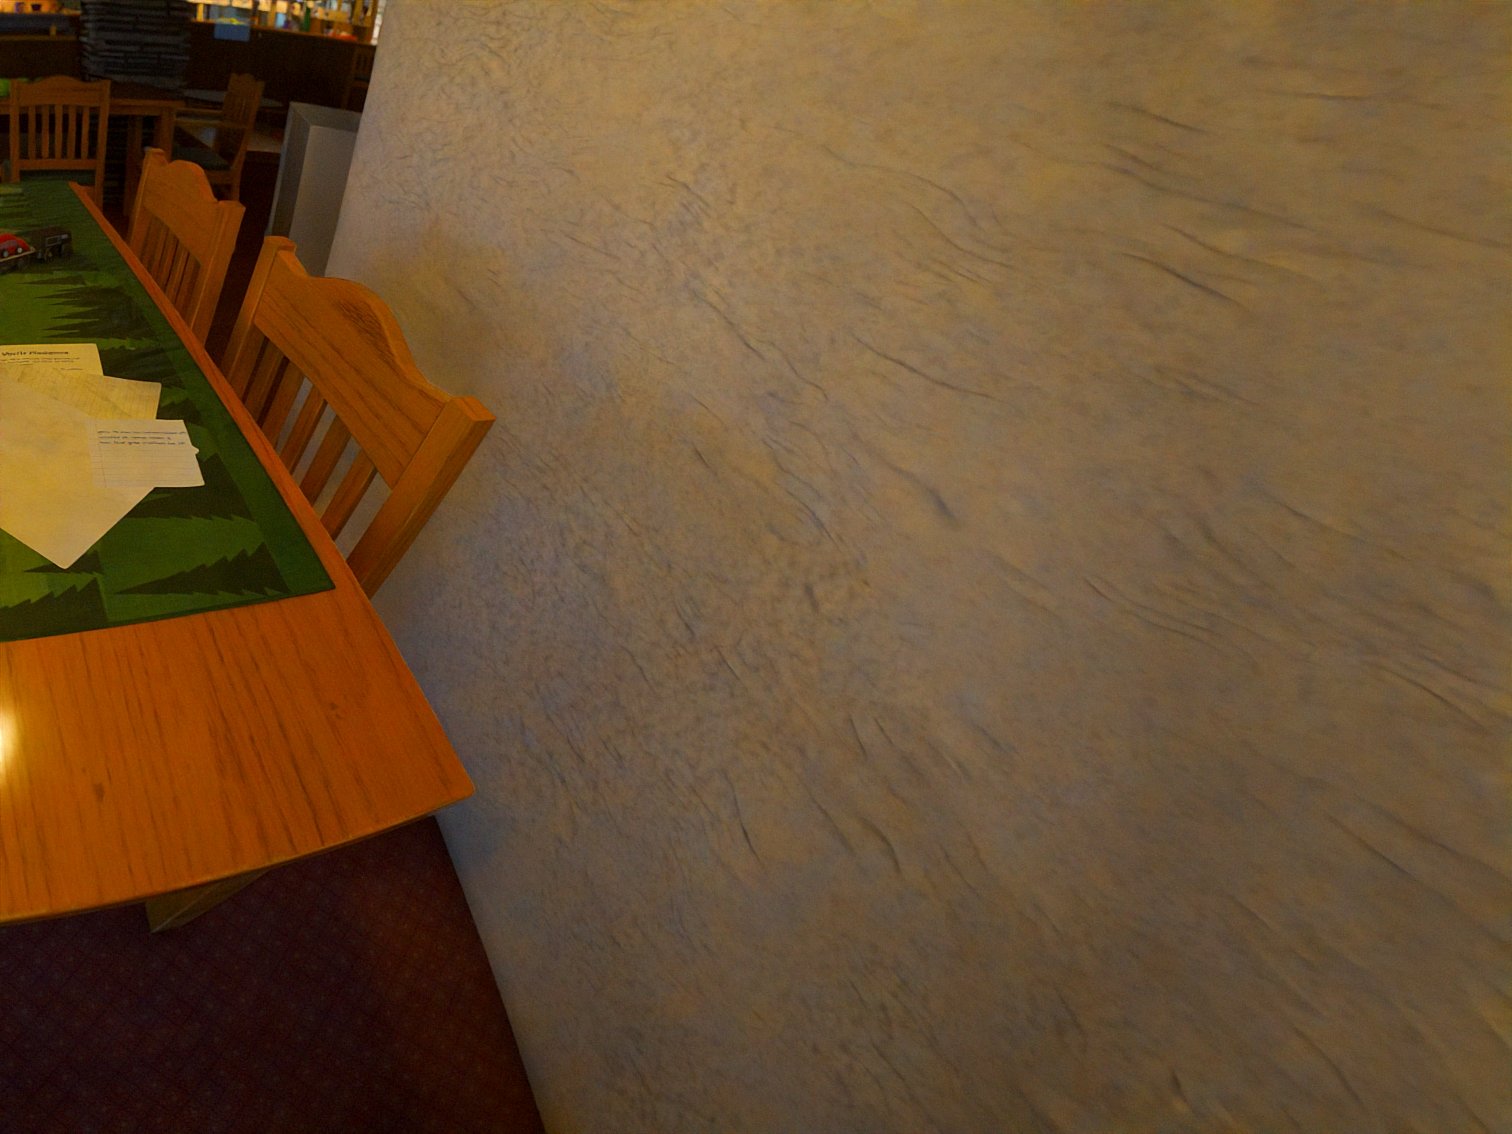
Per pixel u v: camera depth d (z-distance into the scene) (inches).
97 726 12.82
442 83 30.89
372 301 19.05
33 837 10.97
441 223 33.83
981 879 7.47
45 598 15.40
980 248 8.01
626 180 20.05
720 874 15.66
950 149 8.19
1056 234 6.32
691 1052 14.58
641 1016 17.40
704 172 16.27
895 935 9.19
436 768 11.71
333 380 21.25
